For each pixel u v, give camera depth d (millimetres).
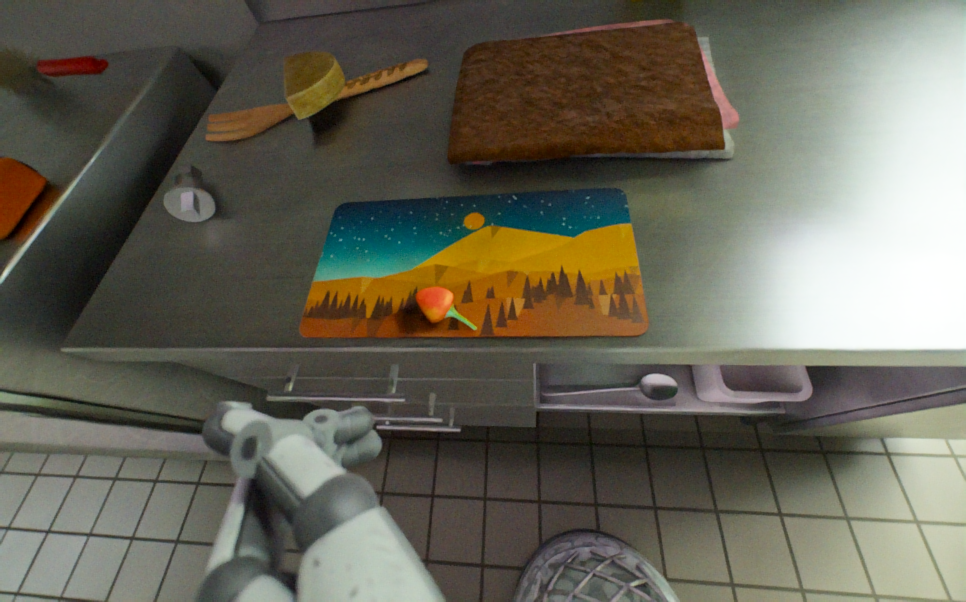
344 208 372
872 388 607
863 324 260
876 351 252
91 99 551
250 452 91
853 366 642
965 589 807
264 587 74
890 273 274
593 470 1007
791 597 836
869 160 324
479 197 356
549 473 1015
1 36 652
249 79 521
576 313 287
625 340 276
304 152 428
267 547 86
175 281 360
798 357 269
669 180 342
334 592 67
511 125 367
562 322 285
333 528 77
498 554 943
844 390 662
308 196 393
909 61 375
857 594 826
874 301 266
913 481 907
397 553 76
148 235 395
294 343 310
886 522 877
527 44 431
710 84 370
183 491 1117
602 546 767
